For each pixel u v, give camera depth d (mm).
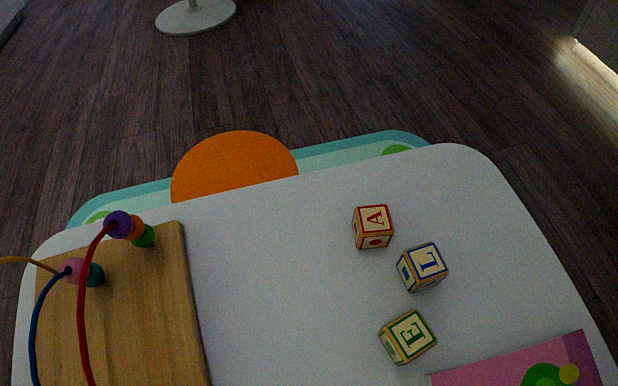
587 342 243
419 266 276
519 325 272
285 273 310
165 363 246
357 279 305
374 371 257
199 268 314
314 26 1594
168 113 1226
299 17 1656
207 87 1313
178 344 255
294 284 304
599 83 1360
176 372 242
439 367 256
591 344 253
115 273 292
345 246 326
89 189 1020
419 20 1641
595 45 1330
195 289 302
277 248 326
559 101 1258
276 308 291
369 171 381
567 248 859
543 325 270
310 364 262
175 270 294
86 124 1212
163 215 350
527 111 1213
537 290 290
